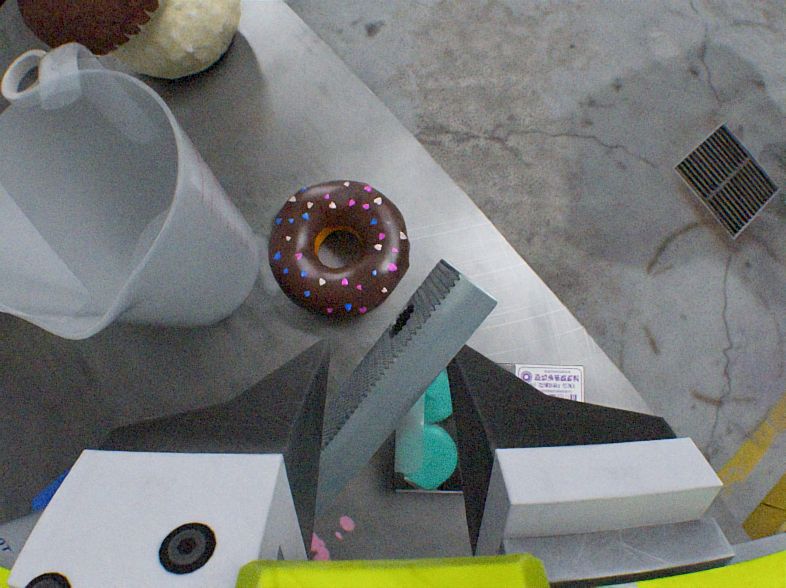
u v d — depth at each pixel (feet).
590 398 1.003
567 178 4.234
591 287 4.075
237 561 0.183
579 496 0.213
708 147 4.355
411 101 4.322
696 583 0.199
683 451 0.235
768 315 4.075
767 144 4.370
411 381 0.371
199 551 0.185
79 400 0.977
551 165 4.250
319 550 0.940
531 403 0.296
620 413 0.278
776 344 4.032
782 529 3.306
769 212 4.244
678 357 3.993
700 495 0.216
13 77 1.072
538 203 4.188
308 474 0.311
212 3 0.927
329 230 0.984
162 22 0.895
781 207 4.259
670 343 4.012
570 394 0.912
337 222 0.952
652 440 0.254
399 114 4.297
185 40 0.939
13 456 0.951
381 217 0.929
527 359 1.013
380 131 1.091
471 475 0.310
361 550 0.943
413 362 0.367
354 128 1.091
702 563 0.208
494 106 4.333
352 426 0.379
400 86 4.345
